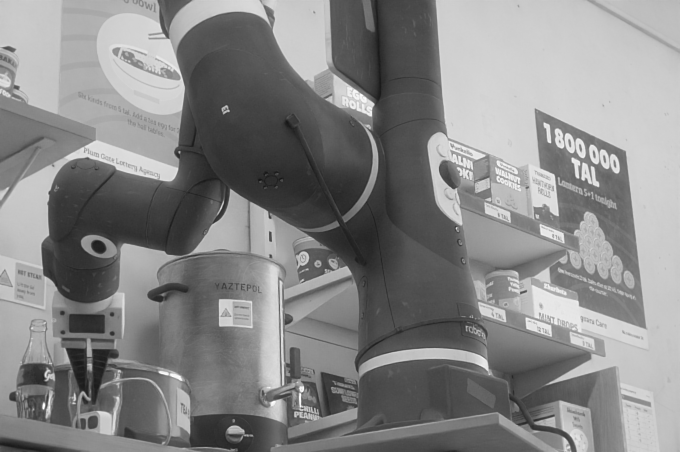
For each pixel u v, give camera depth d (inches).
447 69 153.42
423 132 66.22
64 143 98.84
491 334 131.08
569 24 173.02
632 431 158.42
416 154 65.74
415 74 67.30
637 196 172.87
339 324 127.08
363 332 63.56
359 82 66.45
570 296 138.04
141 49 123.54
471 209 131.09
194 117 62.91
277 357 109.59
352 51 66.21
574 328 137.02
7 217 109.29
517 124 159.61
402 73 67.29
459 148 140.44
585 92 171.26
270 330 109.63
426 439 58.36
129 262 116.26
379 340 62.31
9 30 114.36
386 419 60.81
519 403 62.76
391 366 61.66
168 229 73.22
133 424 92.24
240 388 106.51
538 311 133.82
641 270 168.92
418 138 66.05
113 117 119.25
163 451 81.89
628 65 180.00
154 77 123.68
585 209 164.18
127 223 73.47
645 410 161.30
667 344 168.37
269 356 108.79
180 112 124.66
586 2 177.19
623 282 165.43
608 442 134.31
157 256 118.46
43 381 81.92
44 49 116.28
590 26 176.26
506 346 134.40
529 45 165.70
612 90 175.67
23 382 81.85
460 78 154.60
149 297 109.90
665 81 185.38
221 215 74.97
